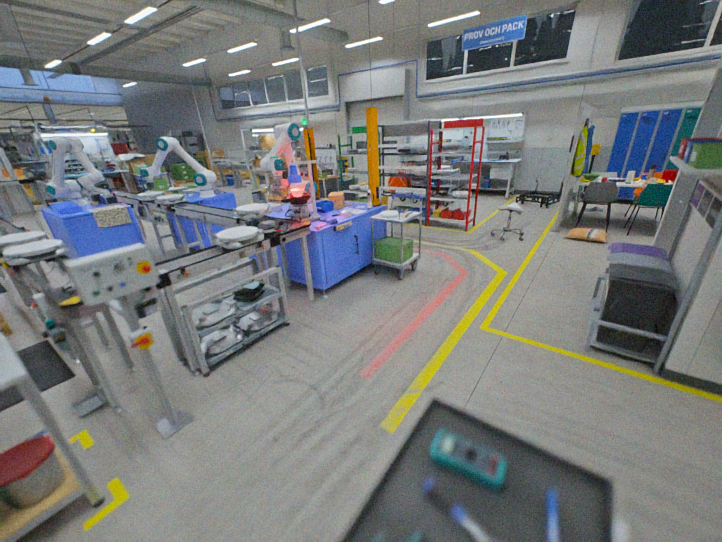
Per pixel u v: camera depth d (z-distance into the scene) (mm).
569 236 4979
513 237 5247
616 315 2426
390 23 8804
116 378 2573
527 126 7755
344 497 1645
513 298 3417
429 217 6014
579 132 4916
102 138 9969
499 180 8552
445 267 4263
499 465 789
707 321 2051
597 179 5673
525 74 7428
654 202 4771
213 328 2475
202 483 1754
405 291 3686
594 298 3204
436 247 4996
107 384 2151
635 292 2297
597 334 2579
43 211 4676
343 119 10797
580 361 2482
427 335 2881
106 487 1770
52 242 2675
